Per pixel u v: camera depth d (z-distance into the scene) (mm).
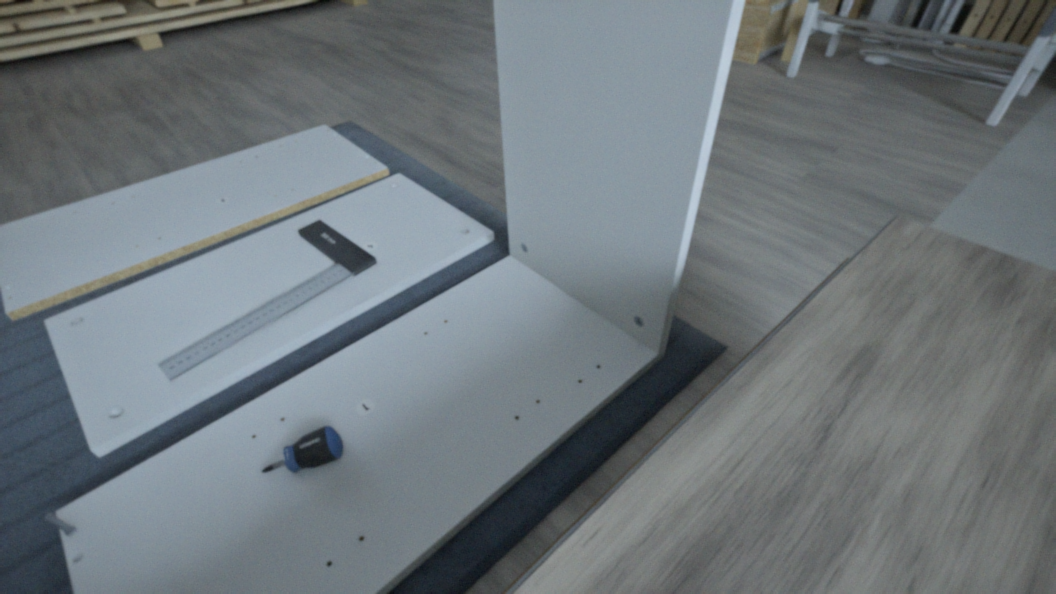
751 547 267
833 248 816
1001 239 818
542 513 512
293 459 521
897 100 1218
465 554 485
